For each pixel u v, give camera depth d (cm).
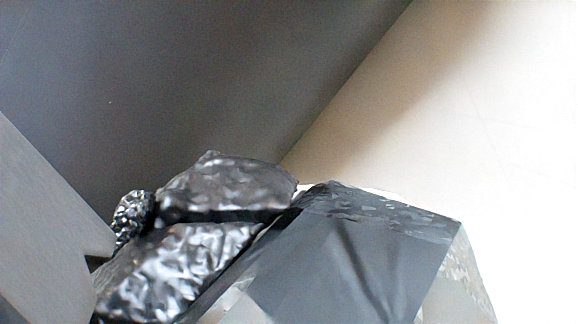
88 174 26.8
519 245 27.7
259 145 27.0
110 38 25.7
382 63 28.6
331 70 26.7
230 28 25.1
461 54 28.0
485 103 27.9
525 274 27.7
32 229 6.0
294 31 25.3
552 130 27.5
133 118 26.1
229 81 25.7
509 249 27.8
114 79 25.9
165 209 8.1
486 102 27.9
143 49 25.5
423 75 28.3
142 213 8.1
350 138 28.8
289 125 27.2
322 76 26.6
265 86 25.9
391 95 28.5
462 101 28.0
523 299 27.7
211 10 25.0
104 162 26.6
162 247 7.9
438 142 28.2
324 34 25.7
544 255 27.5
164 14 25.2
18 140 6.5
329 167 29.0
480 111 27.9
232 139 26.5
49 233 6.1
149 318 7.7
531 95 27.6
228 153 26.7
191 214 8.2
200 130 26.2
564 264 27.4
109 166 26.7
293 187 8.3
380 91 28.6
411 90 28.4
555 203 27.5
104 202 27.0
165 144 26.3
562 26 27.4
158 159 26.5
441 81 28.2
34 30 26.3
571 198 27.4
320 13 25.3
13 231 5.8
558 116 27.4
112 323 7.7
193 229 7.9
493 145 27.8
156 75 25.7
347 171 28.8
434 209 28.3
